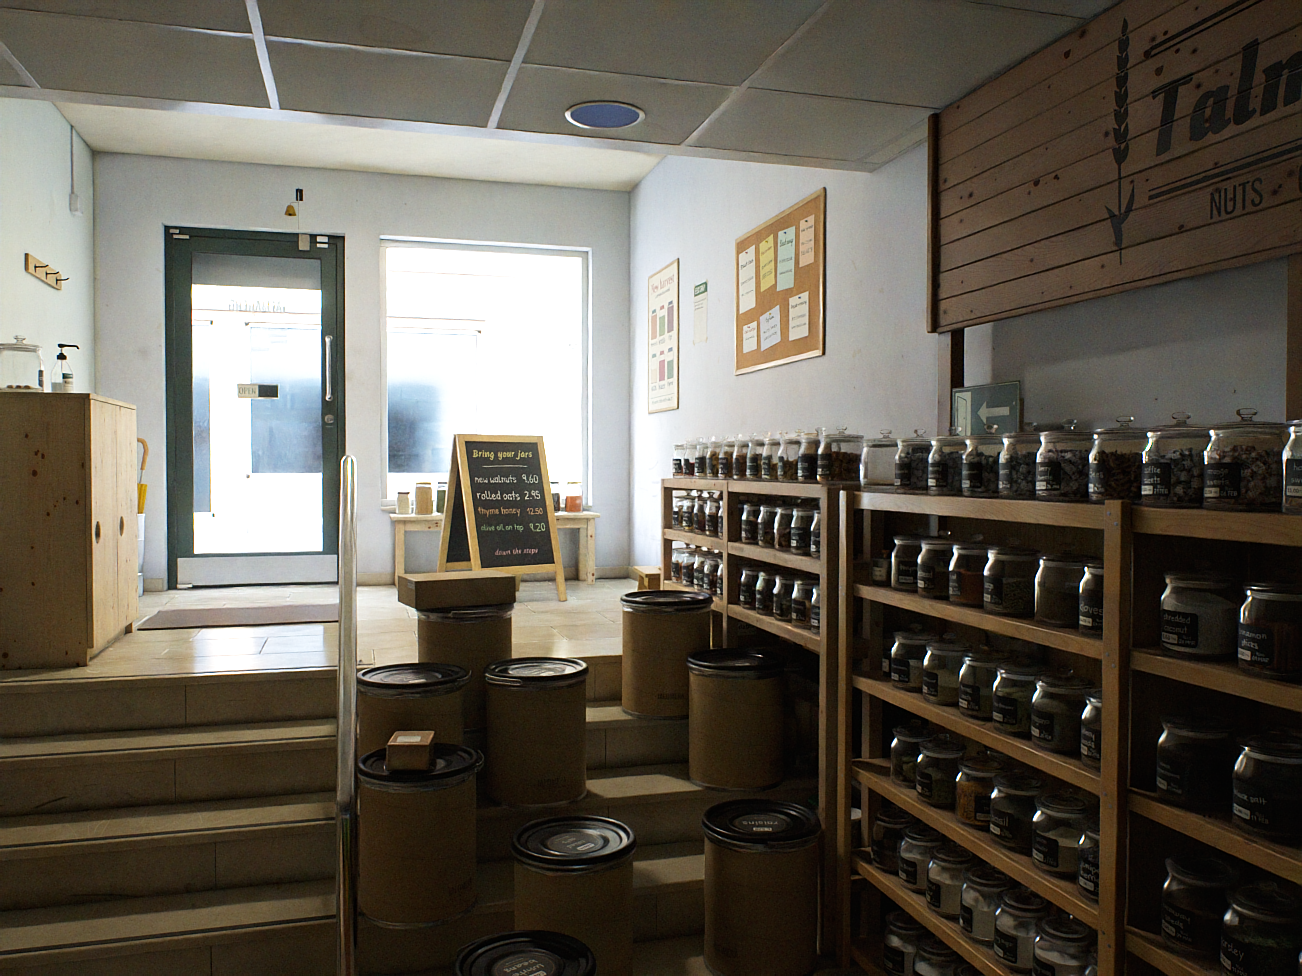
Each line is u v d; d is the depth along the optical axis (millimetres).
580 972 2431
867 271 3489
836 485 2995
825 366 3807
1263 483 1656
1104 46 2207
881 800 3036
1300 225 1747
